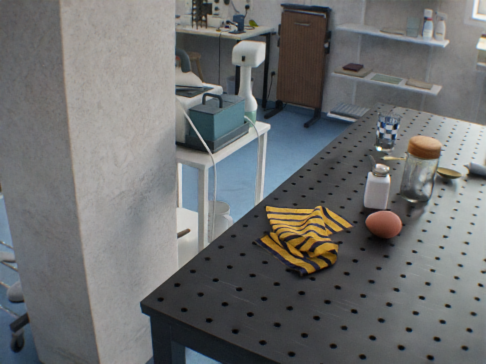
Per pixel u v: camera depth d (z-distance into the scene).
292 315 0.868
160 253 1.754
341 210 1.210
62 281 1.499
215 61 4.943
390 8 3.960
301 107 4.693
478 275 0.987
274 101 4.805
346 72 4.065
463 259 1.038
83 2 1.152
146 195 1.596
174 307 0.872
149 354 1.856
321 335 0.825
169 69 1.531
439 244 1.089
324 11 4.113
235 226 1.124
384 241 1.093
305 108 4.676
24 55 1.209
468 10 3.652
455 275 0.986
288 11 4.314
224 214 2.064
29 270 1.575
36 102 1.250
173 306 0.874
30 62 1.207
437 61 3.943
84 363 1.635
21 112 1.295
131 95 1.407
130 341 1.718
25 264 1.574
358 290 0.936
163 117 1.570
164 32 1.460
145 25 1.377
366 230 1.132
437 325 0.850
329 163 1.455
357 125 1.762
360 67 4.156
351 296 0.920
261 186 2.122
